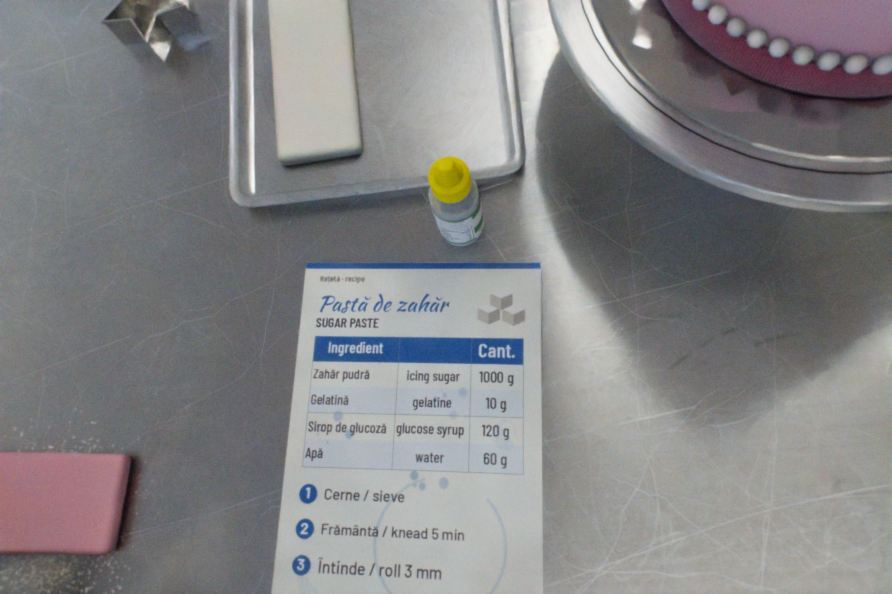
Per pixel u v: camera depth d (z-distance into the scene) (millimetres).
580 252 389
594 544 346
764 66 286
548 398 368
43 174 446
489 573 347
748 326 367
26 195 443
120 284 418
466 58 429
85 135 451
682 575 337
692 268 379
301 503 367
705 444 353
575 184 401
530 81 424
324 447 374
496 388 372
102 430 393
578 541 347
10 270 429
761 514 341
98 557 373
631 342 372
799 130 288
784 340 363
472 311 386
